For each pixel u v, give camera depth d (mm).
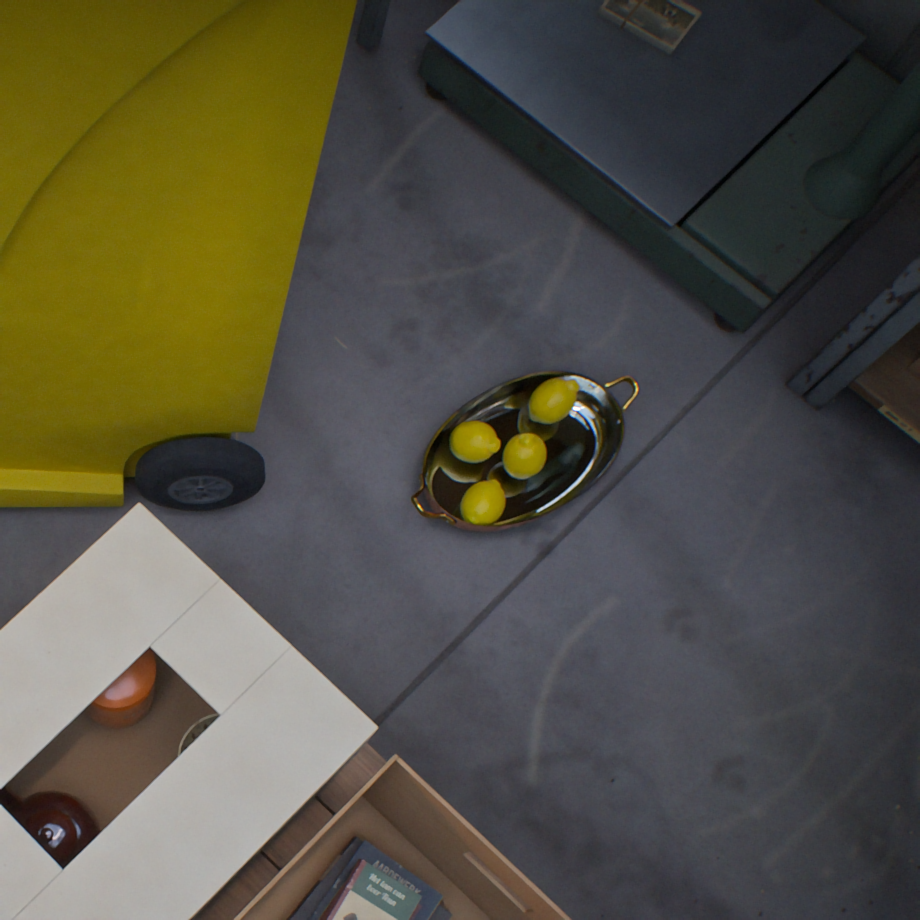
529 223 2021
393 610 1855
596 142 1913
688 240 1896
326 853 1584
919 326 1853
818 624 1841
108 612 1424
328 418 1937
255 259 1311
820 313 1972
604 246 2009
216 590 1429
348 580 1868
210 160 1157
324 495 1904
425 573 1869
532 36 1965
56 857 1479
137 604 1426
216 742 1383
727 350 1958
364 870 1488
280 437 1930
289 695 1396
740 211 1890
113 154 1147
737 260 1869
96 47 996
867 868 1748
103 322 1428
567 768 1790
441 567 1872
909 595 1850
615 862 1755
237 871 1370
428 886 1524
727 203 1894
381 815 1595
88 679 1404
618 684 1821
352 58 2108
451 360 1960
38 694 1400
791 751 1792
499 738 1803
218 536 1889
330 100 1082
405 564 1874
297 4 978
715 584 1859
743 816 1769
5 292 1366
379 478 1910
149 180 1184
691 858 1755
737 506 1890
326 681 1400
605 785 1783
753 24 1965
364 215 2029
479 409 1917
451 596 1860
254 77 1054
